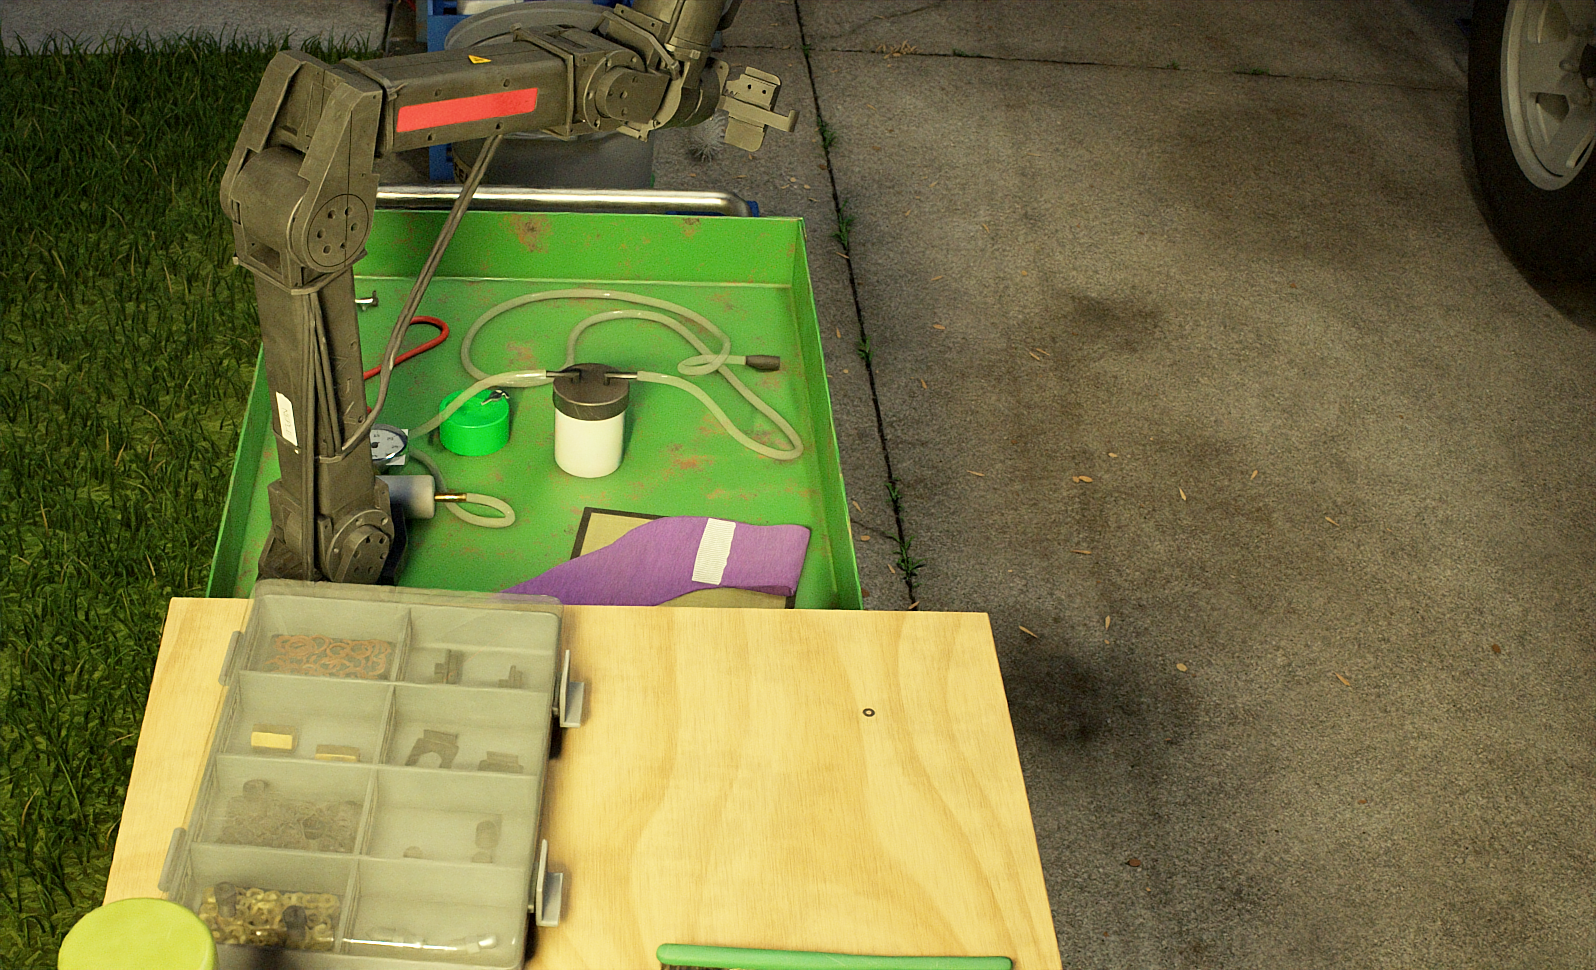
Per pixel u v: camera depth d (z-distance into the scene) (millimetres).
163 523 2669
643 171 2965
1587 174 2981
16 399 2804
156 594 2506
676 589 1632
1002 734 1239
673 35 1486
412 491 1674
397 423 1803
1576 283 3139
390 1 3891
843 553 1609
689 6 1479
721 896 1137
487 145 1483
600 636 1299
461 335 1911
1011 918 1127
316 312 1347
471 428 1751
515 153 2869
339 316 1381
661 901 1133
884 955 1106
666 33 1479
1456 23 3792
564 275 1984
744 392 1851
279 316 1374
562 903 1130
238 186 1331
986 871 1154
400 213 1942
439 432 1794
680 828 1175
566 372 1715
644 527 1691
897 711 1253
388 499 1500
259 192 1320
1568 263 3067
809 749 1226
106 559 2535
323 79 1309
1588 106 3130
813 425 1810
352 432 1443
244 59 3690
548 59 1415
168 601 2504
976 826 1180
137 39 3681
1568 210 3042
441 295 1963
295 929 1076
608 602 1618
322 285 1340
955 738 1236
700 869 1152
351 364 1411
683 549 1670
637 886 1141
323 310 1368
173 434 2780
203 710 1239
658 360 1887
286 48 3689
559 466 1760
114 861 1144
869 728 1241
